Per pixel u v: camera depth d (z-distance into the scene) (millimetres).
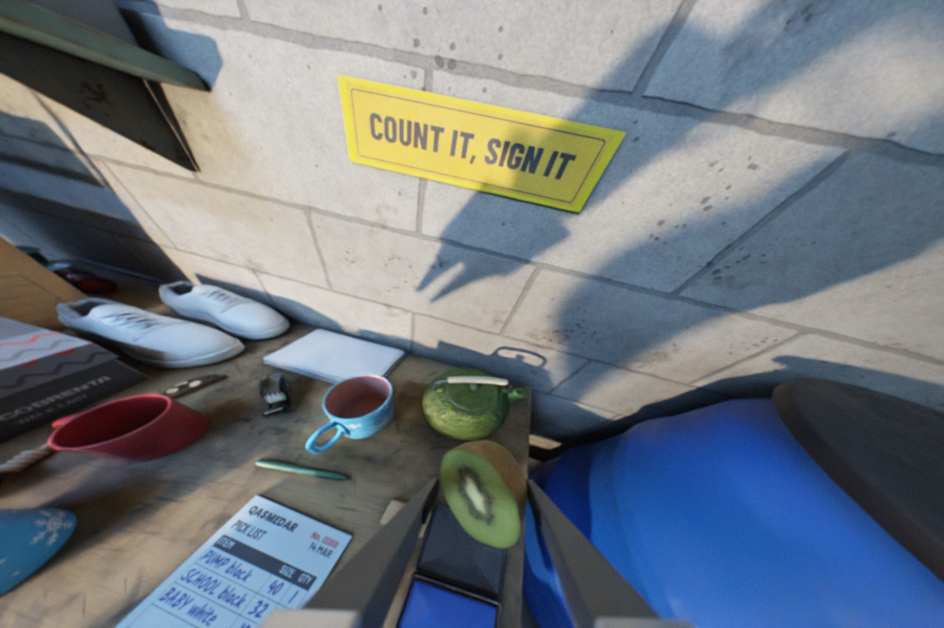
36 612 184
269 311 510
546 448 831
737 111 180
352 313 503
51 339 290
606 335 378
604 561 68
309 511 271
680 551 223
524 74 192
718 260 259
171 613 193
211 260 484
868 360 303
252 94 249
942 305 240
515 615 233
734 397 412
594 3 161
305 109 247
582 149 216
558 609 364
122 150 339
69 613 187
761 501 192
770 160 195
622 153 213
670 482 264
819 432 187
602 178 230
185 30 223
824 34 149
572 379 489
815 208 210
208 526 244
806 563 159
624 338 374
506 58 188
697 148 200
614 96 189
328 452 331
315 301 504
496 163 240
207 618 195
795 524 173
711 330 325
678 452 282
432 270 365
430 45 193
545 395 563
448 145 238
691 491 239
